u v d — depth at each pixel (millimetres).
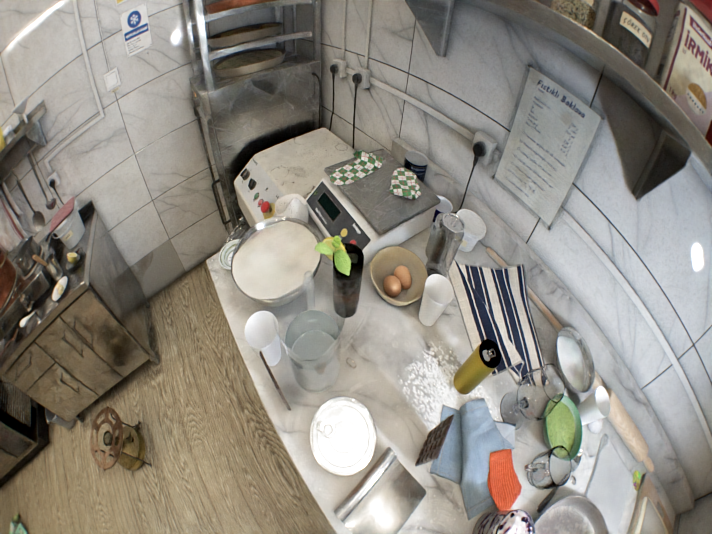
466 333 601
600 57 183
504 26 444
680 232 233
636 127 273
